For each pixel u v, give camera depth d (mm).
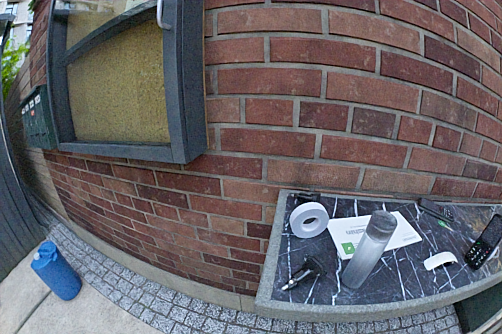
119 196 726
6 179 677
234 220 604
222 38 380
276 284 249
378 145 398
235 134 475
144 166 607
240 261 701
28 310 393
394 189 431
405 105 338
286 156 474
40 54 508
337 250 302
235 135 477
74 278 788
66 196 987
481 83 217
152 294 953
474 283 136
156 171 596
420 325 576
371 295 207
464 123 289
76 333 499
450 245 244
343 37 320
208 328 796
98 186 759
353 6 275
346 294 219
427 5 199
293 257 297
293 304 217
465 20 157
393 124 366
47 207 1451
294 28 334
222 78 420
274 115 433
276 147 465
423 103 320
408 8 227
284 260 292
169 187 611
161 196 641
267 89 410
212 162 528
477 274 146
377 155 409
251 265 692
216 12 352
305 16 316
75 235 1273
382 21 270
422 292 180
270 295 233
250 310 880
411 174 401
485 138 270
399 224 337
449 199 389
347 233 335
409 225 328
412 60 286
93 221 962
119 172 655
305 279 236
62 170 845
